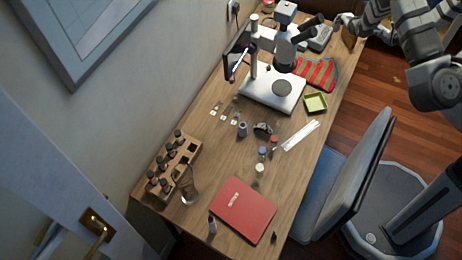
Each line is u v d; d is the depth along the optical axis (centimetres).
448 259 170.3
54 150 64.9
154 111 115.3
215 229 107.2
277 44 116.1
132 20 87.4
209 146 127.8
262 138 128.4
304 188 116.6
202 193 117.7
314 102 135.3
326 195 144.1
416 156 202.0
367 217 159.4
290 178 118.9
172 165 119.8
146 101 108.5
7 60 61.3
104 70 85.6
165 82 115.2
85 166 92.1
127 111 100.9
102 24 78.4
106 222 90.7
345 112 222.0
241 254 105.9
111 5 78.8
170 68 114.9
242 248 106.9
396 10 88.0
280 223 110.5
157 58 105.6
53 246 75.7
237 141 128.3
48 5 64.1
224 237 109.1
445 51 245.7
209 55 139.9
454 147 203.8
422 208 123.3
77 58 75.1
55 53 69.4
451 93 81.3
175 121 132.8
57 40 68.7
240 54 109.8
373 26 111.7
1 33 58.6
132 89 99.3
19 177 59.5
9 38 60.2
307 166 121.0
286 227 109.7
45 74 69.9
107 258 101.7
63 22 68.5
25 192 62.0
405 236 141.1
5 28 59.0
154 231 153.0
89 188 79.2
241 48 108.7
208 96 140.8
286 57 117.4
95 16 75.6
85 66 78.1
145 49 98.2
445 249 173.0
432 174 195.3
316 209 140.9
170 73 116.1
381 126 109.9
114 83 90.9
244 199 114.4
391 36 136.0
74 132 83.6
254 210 112.1
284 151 124.8
